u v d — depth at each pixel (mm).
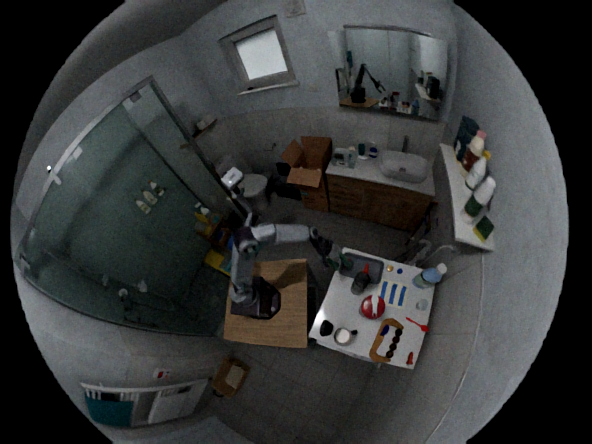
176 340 1067
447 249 764
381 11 428
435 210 1087
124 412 289
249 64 1264
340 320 796
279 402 1156
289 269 1058
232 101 1653
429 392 351
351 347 706
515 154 219
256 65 1259
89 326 441
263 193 2180
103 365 362
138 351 624
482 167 368
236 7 631
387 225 1875
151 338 852
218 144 2037
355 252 970
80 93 399
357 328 750
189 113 1523
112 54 357
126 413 298
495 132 320
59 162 280
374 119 1239
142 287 868
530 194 165
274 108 1575
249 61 1231
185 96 1386
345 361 1266
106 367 375
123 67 646
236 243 476
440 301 664
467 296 446
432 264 930
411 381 534
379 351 654
